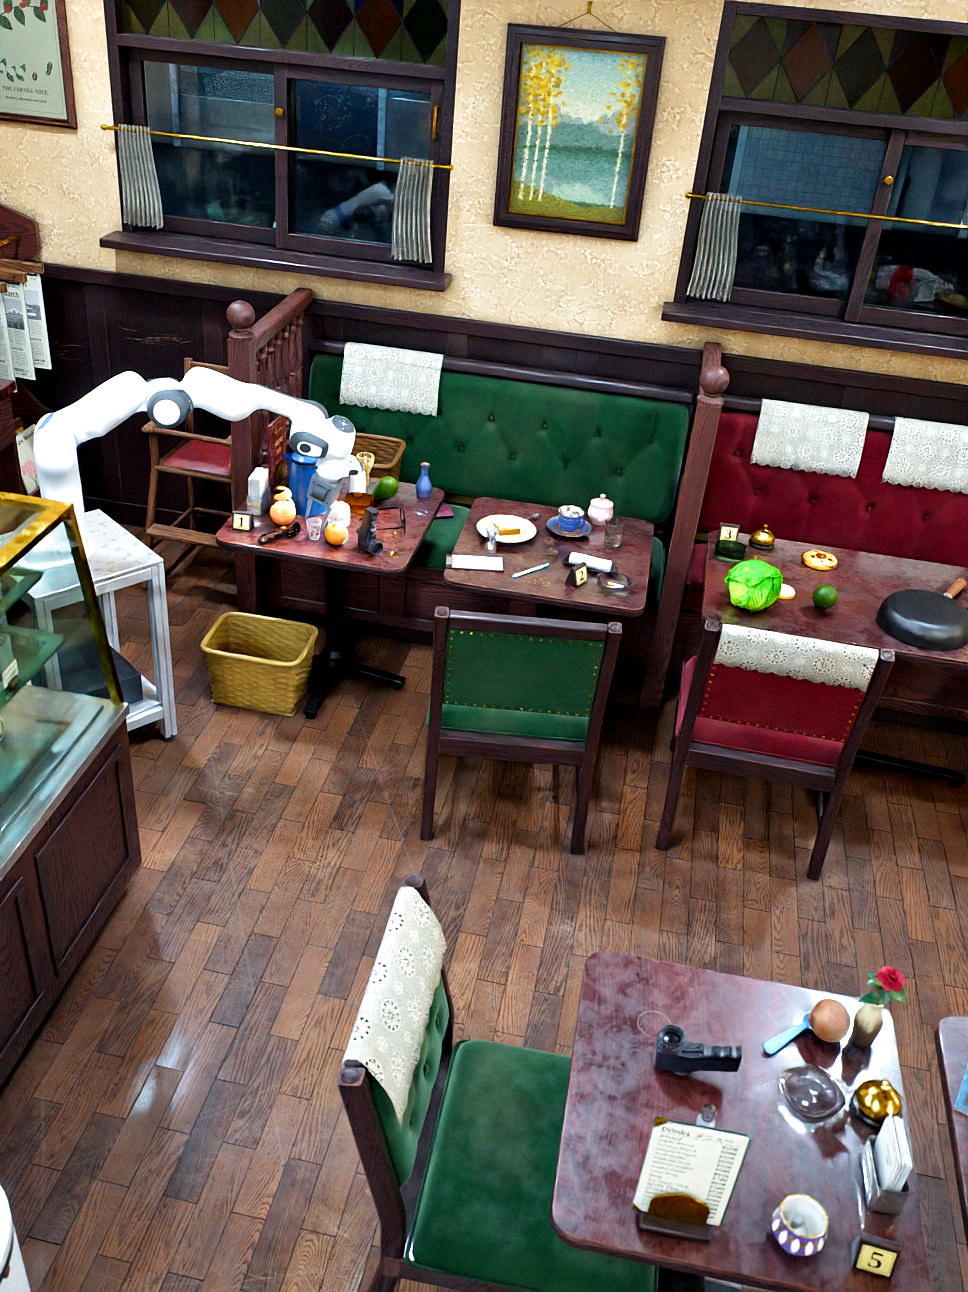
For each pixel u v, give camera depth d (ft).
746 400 13.335
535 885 10.869
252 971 9.777
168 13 12.805
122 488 15.905
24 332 13.871
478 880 10.871
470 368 13.752
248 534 11.795
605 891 10.869
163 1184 8.132
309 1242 7.861
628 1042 6.875
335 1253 7.810
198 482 15.617
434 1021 7.110
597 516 12.426
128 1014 9.318
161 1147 8.368
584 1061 6.740
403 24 12.403
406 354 13.835
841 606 11.426
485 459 14.082
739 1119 6.487
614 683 13.770
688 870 11.185
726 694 10.391
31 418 15.427
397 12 12.350
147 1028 9.219
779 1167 6.253
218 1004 9.466
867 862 11.458
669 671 13.568
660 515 14.002
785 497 13.613
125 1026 9.219
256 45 12.800
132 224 13.954
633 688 13.710
